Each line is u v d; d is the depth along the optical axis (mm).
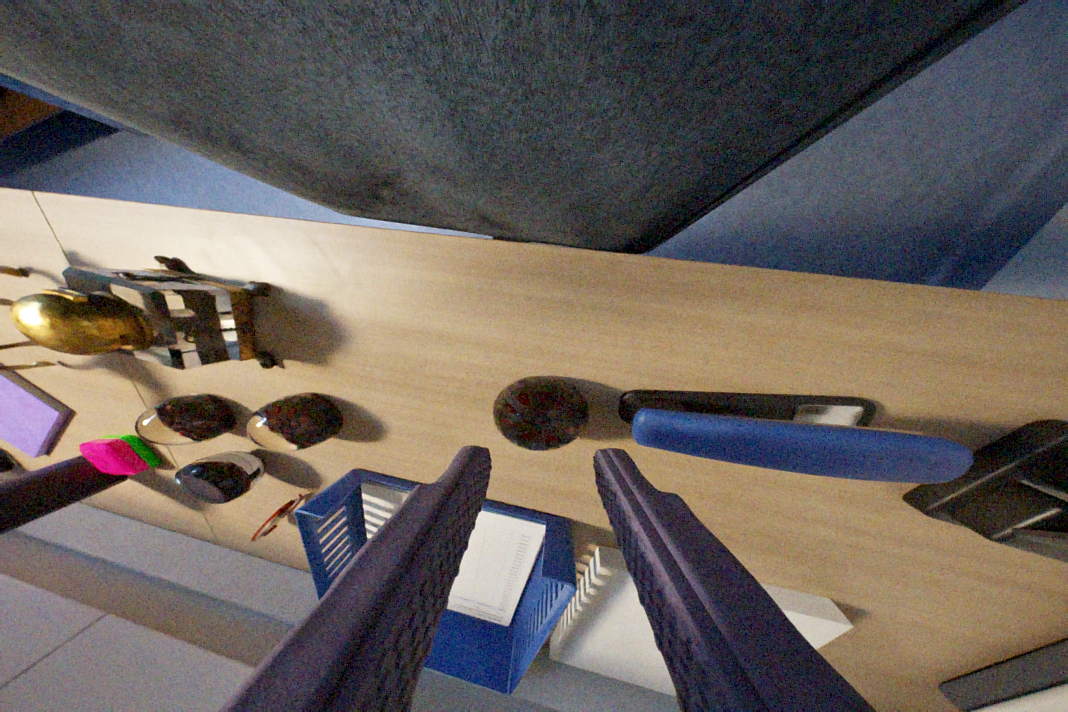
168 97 136
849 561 217
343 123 139
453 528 64
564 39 74
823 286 144
